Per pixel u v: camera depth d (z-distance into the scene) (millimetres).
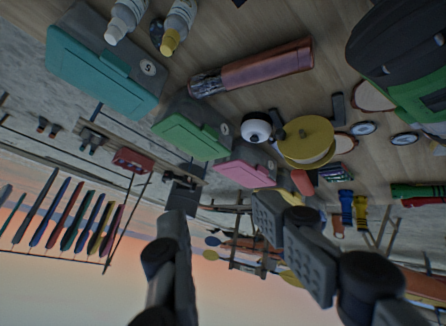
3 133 3579
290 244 66
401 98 124
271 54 316
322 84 380
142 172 1896
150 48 394
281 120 489
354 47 123
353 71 343
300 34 309
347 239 5139
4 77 1925
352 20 278
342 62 334
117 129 2390
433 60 101
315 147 392
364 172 632
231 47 354
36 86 1940
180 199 2636
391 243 2849
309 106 437
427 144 460
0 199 2209
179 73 436
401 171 581
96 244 2664
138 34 373
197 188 2781
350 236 4749
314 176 421
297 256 63
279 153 589
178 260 61
